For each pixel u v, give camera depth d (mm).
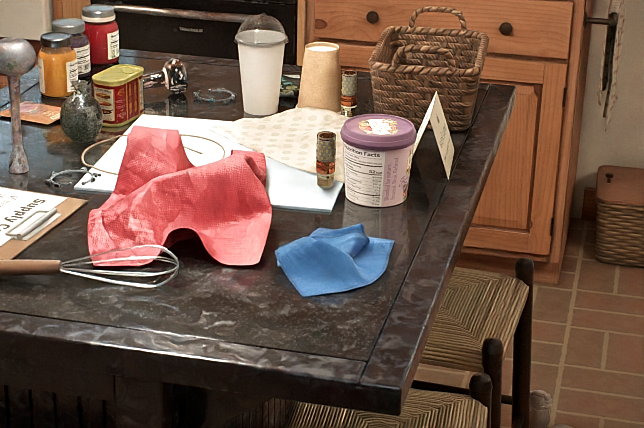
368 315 1733
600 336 3692
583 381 3467
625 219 4046
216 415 1789
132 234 1908
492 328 2339
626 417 3312
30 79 2598
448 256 1903
